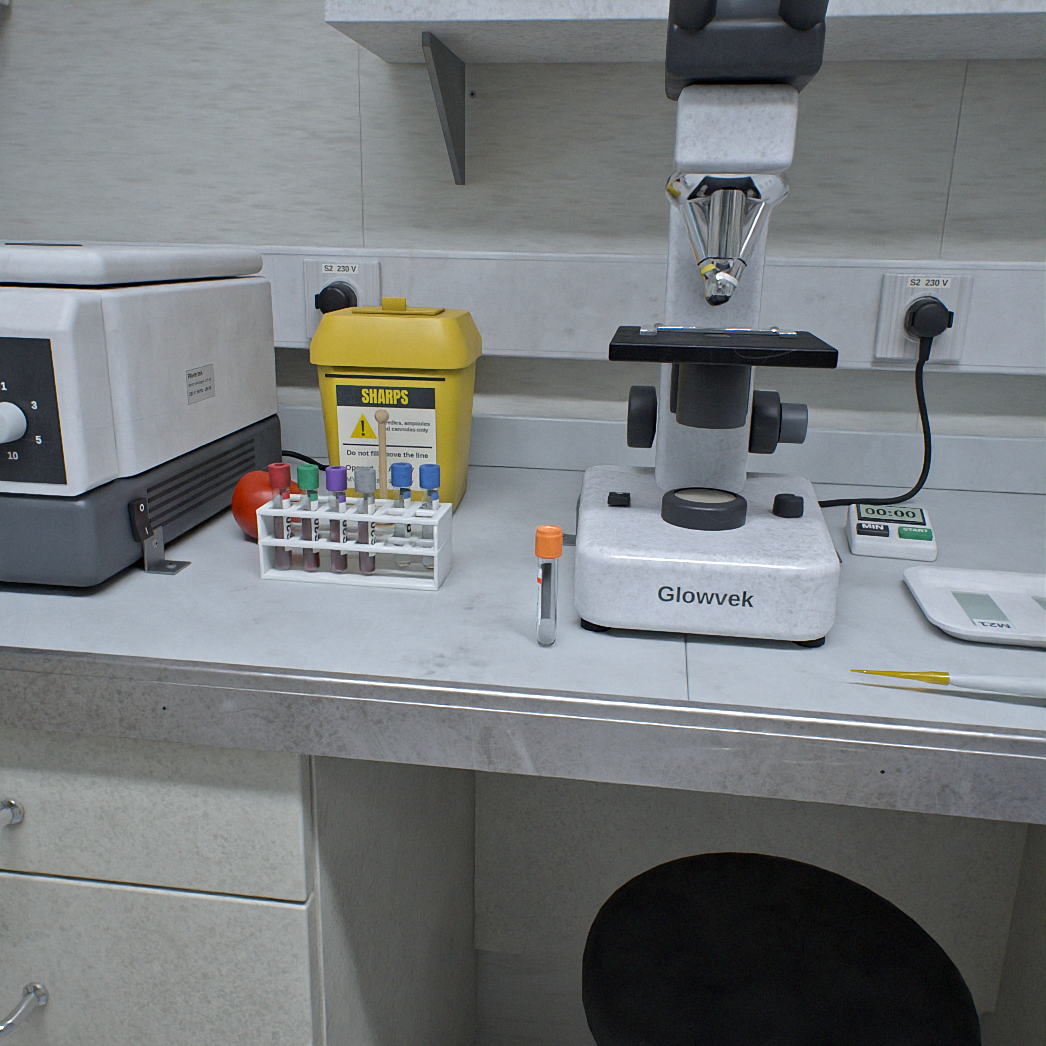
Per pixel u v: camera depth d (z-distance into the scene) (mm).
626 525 678
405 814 851
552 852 1226
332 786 639
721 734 517
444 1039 1107
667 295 740
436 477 729
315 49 1042
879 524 832
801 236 1024
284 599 699
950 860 1151
